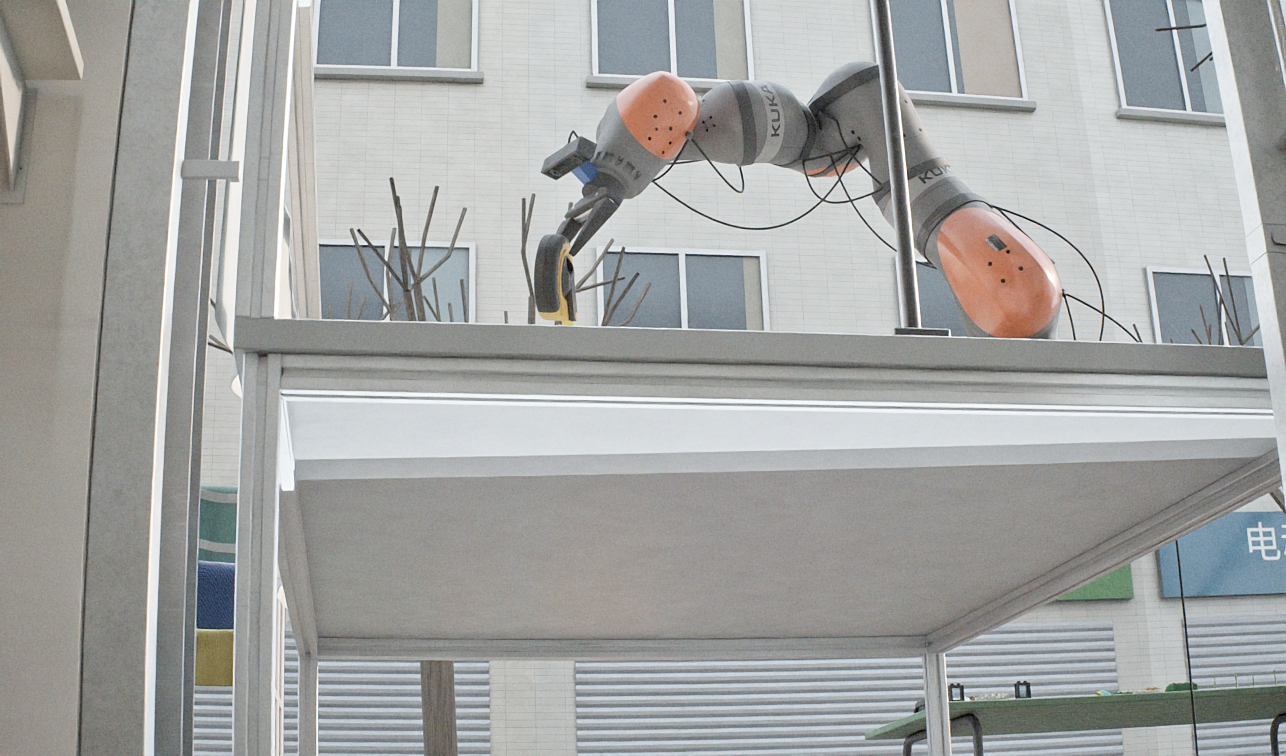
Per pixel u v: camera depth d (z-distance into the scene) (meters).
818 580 2.727
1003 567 2.690
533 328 1.609
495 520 2.246
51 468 1.211
